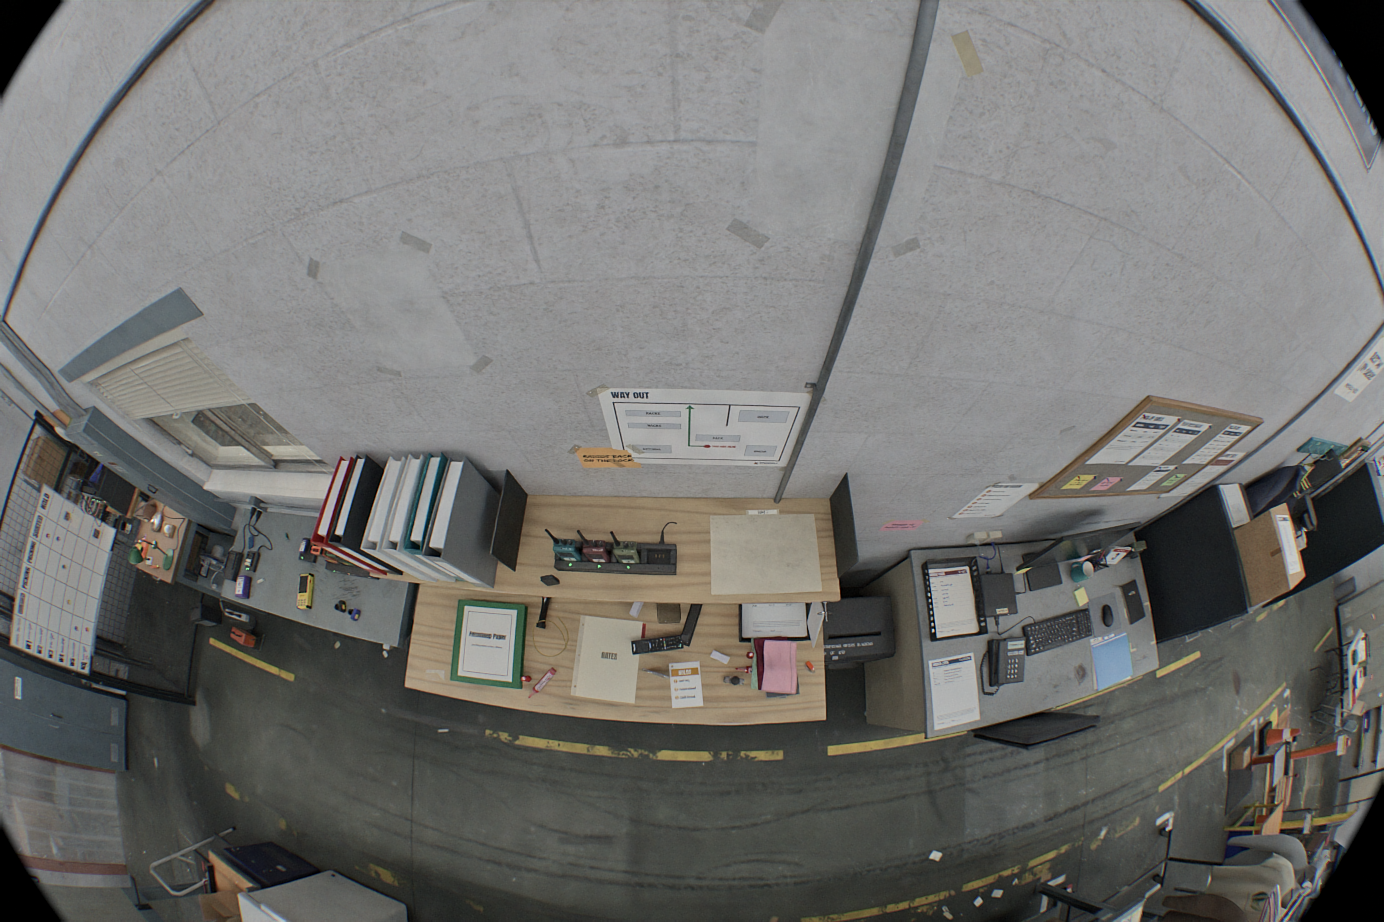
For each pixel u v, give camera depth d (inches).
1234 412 26.97
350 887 53.49
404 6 9.45
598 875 65.21
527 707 52.24
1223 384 23.99
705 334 27.75
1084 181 14.23
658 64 13.39
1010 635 58.37
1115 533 49.07
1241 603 34.23
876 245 20.79
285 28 8.08
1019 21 8.70
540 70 13.31
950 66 11.65
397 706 81.29
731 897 62.34
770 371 30.74
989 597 60.05
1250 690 56.69
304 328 25.58
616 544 42.12
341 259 20.83
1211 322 18.56
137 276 16.46
